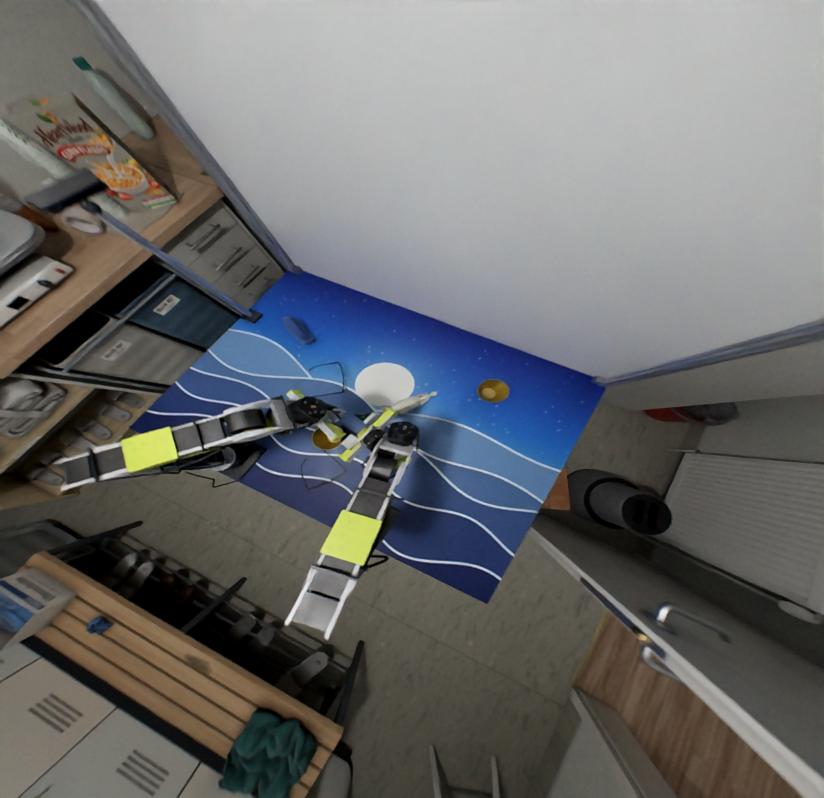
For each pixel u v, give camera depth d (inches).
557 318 26.12
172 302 47.73
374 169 18.36
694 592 43.19
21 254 32.53
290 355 36.51
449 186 17.31
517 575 56.29
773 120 9.65
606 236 16.27
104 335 41.76
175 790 32.61
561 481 52.49
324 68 13.79
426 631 53.75
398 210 21.06
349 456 22.80
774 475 41.92
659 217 14.12
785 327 17.23
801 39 8.03
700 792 46.73
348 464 32.36
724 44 8.61
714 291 16.84
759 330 18.23
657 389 48.16
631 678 51.26
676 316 19.96
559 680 51.31
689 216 13.53
